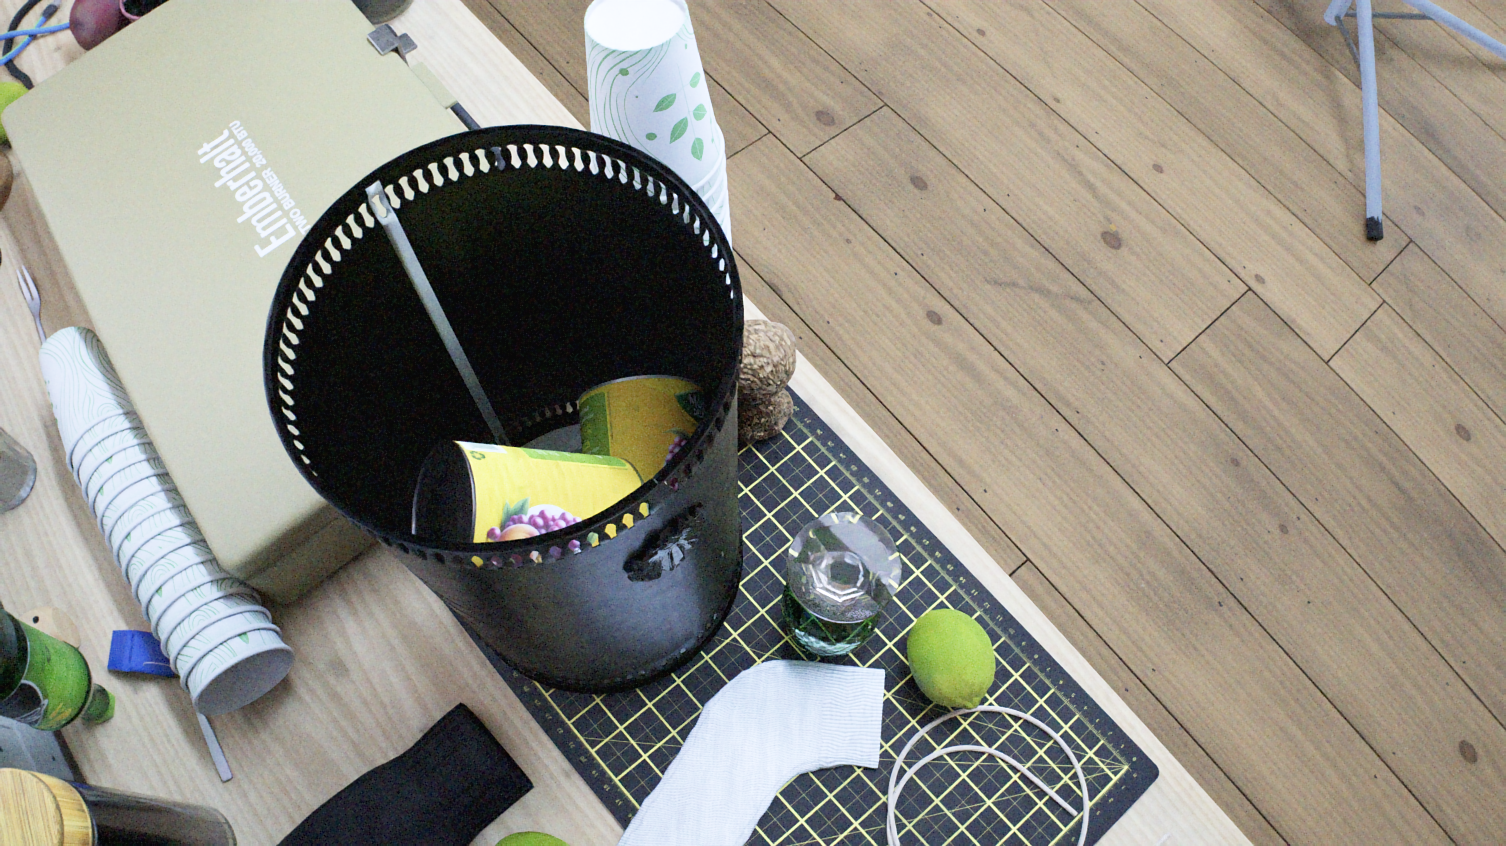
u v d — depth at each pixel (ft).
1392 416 5.925
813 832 2.205
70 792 1.585
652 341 2.083
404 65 2.621
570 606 1.603
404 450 1.992
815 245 6.290
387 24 2.895
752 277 6.190
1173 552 5.563
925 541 2.474
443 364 2.006
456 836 2.126
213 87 2.593
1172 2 7.259
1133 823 2.224
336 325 1.606
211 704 2.192
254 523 2.110
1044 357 6.022
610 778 2.242
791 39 6.963
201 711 2.129
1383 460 5.807
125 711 2.262
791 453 2.557
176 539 2.186
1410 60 7.170
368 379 1.768
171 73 2.617
